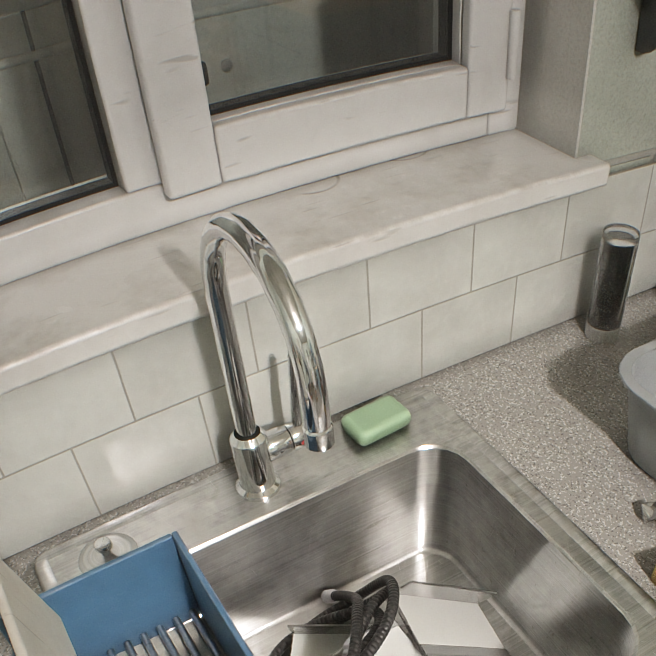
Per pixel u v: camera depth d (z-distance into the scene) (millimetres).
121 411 795
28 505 810
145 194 761
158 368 783
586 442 926
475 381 1002
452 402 977
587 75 806
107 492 858
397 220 792
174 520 864
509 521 887
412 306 912
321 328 863
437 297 923
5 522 807
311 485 890
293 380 806
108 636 720
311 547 937
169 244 779
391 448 924
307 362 560
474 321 986
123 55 651
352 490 911
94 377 749
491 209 835
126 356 753
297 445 858
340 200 825
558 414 959
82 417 773
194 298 720
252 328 812
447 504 987
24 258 738
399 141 873
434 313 939
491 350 1043
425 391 985
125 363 758
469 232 877
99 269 755
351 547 977
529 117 914
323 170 850
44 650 539
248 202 831
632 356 842
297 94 779
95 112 699
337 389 941
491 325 1008
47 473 796
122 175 735
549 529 840
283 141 778
